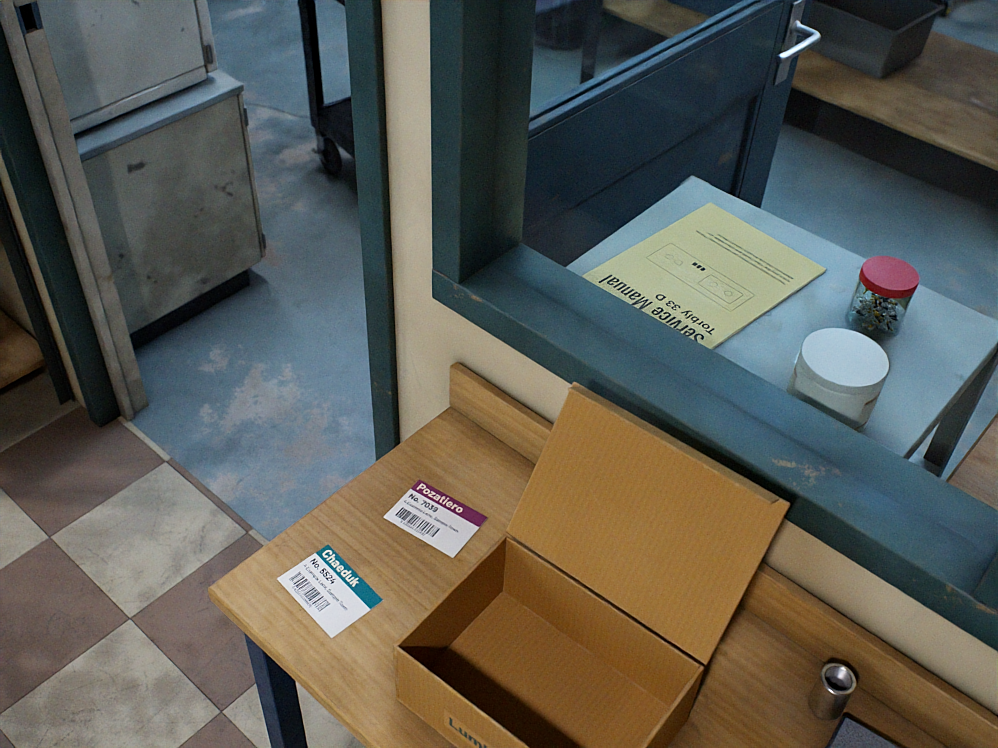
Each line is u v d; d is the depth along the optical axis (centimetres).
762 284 142.9
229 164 262.2
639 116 167.3
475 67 104.3
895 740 103.4
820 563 104.7
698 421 106.9
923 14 357.3
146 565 222.6
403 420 148.5
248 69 380.0
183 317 278.0
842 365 118.8
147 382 262.2
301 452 247.3
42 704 198.8
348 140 310.6
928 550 96.1
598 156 164.1
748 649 110.2
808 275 144.7
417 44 106.3
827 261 147.9
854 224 323.7
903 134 364.3
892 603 100.6
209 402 258.0
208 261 272.8
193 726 196.8
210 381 263.3
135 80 235.1
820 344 121.3
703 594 97.4
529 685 105.9
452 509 122.1
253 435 250.6
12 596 215.8
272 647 108.3
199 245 267.7
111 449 245.8
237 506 234.9
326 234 309.7
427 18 103.4
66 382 252.1
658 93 168.0
